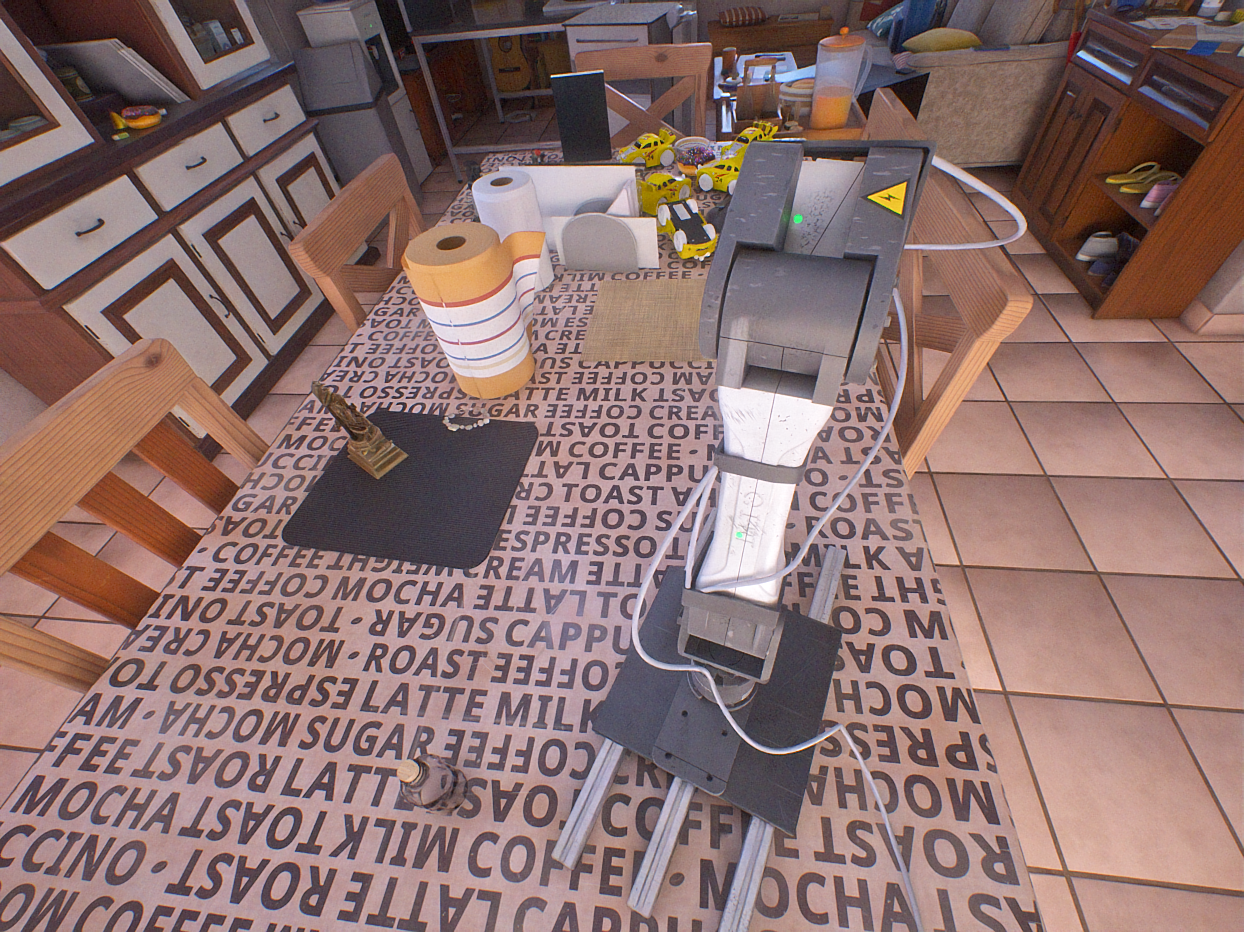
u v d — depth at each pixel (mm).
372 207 1195
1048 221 2334
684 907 434
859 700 525
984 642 1303
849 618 581
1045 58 2467
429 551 681
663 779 495
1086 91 2116
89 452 658
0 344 1632
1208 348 1914
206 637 632
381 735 542
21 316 1532
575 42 2454
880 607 586
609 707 516
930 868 436
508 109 4587
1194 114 1650
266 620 640
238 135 2057
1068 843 1038
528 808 489
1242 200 1707
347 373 954
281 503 763
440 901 450
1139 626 1297
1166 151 2017
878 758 491
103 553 1723
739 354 282
